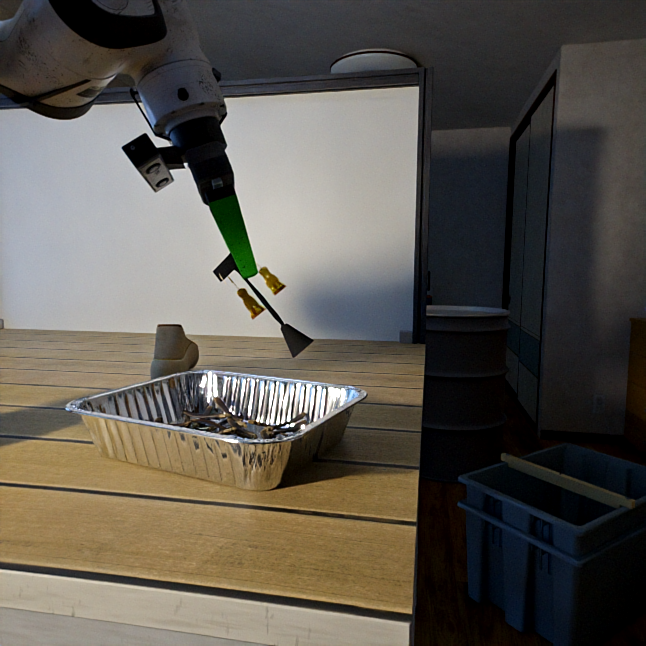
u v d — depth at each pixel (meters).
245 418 0.781
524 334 4.002
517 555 1.549
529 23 2.800
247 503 0.509
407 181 1.569
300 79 1.562
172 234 1.737
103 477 0.571
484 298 5.014
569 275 3.193
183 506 0.502
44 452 0.647
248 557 0.415
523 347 4.028
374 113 1.568
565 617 1.436
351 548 0.429
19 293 1.877
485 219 4.938
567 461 2.007
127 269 1.783
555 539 1.441
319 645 0.355
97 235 1.792
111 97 1.687
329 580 0.386
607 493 1.537
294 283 1.672
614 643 1.535
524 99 4.042
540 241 3.541
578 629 1.436
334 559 0.413
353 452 0.649
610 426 3.240
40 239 1.837
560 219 3.170
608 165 3.092
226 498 0.520
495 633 1.565
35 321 1.876
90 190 1.780
